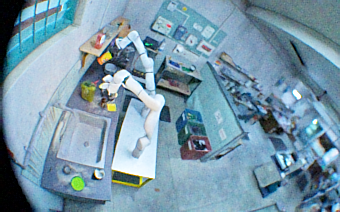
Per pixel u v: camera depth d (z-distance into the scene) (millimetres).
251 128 4971
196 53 3020
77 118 893
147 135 1011
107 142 909
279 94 5256
